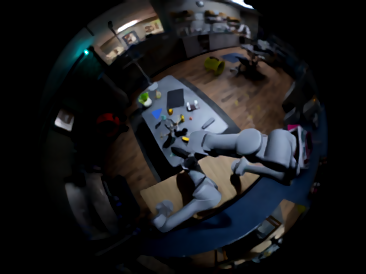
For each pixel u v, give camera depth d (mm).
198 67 2084
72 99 1573
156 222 219
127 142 1935
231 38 1664
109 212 1029
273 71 1467
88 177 1128
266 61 1493
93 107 1463
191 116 742
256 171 319
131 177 1682
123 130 1937
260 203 582
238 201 1003
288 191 300
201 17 941
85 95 2249
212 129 674
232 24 1118
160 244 701
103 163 2018
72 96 1561
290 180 105
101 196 1171
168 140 734
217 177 595
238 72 1758
